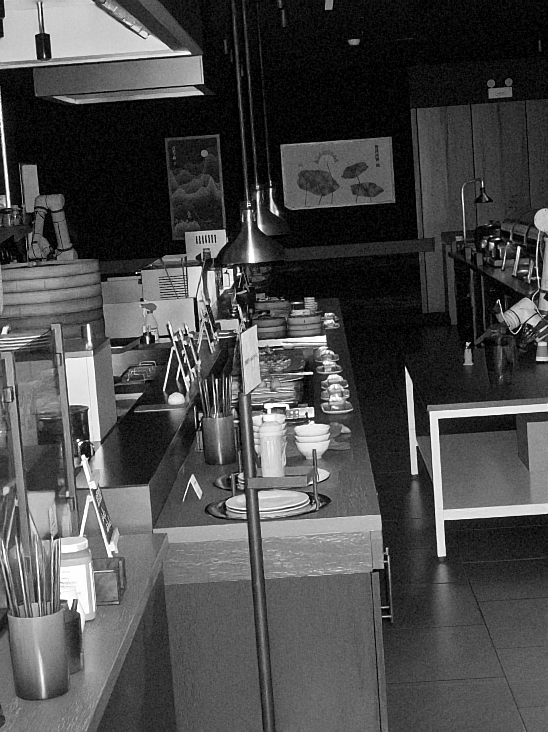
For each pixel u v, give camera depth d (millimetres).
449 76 16631
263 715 3754
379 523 3887
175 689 3961
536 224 7709
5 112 15013
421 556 6764
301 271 16956
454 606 5958
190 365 5873
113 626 3057
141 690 3311
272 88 16707
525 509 6612
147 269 9440
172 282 9423
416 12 10857
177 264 9447
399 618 5852
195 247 14554
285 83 16696
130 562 3572
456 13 11210
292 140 16773
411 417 8439
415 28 12174
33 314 5775
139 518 3905
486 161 16738
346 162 16758
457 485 7110
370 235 16881
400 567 6601
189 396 5449
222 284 12088
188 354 5899
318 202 16824
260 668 3738
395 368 13255
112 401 4983
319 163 16768
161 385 5807
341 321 9060
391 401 11373
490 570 6447
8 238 14973
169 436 4607
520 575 6334
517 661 5247
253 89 16715
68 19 6398
